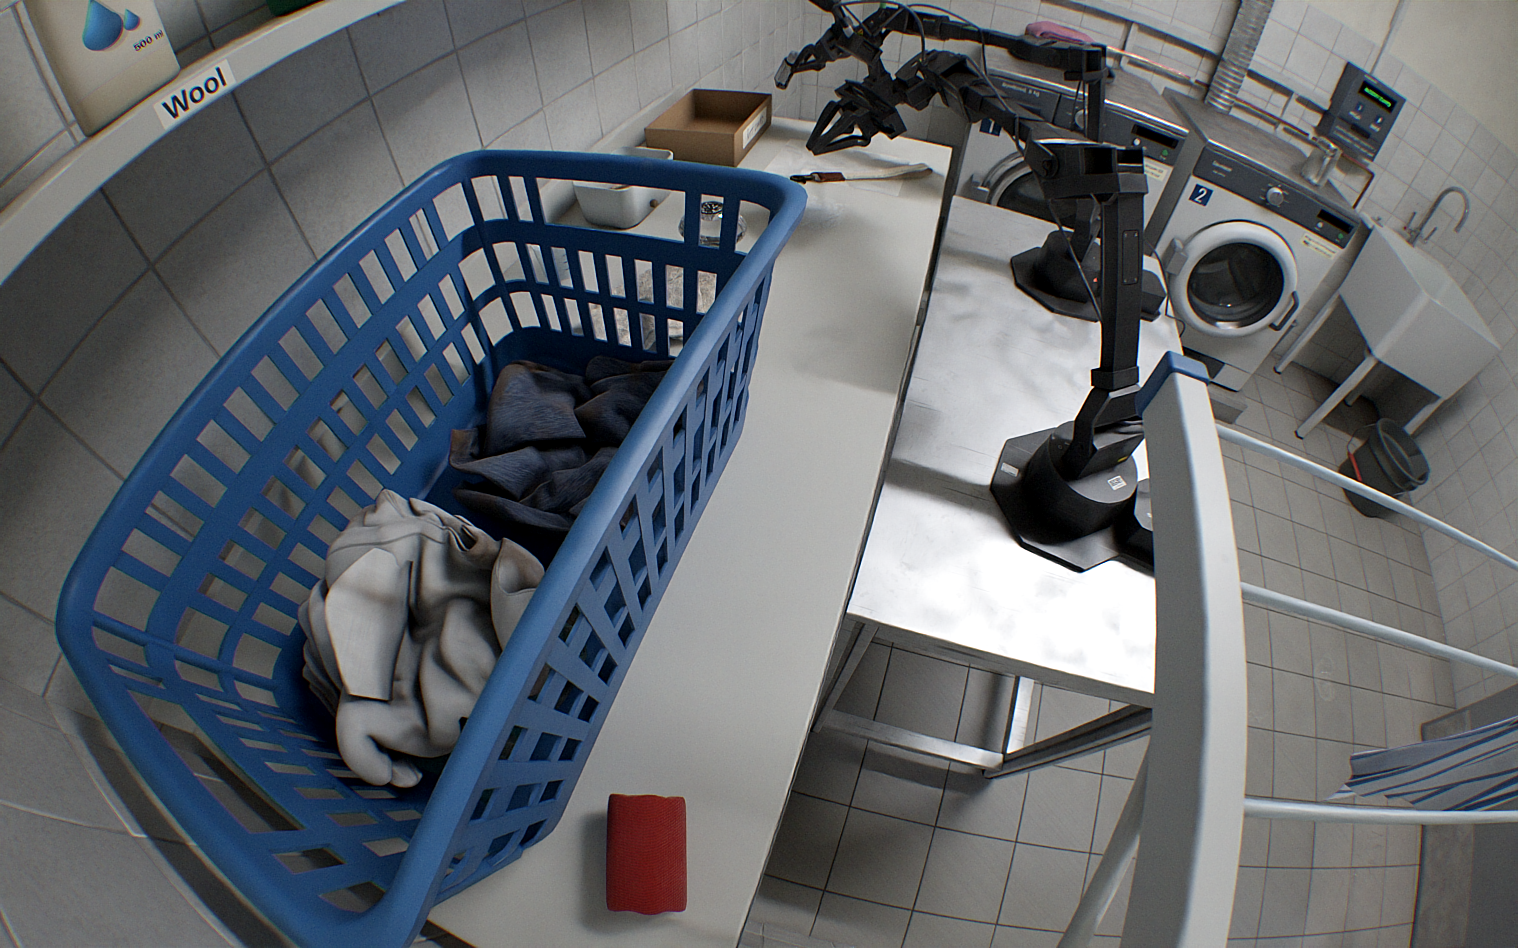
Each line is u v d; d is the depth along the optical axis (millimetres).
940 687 1335
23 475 210
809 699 455
